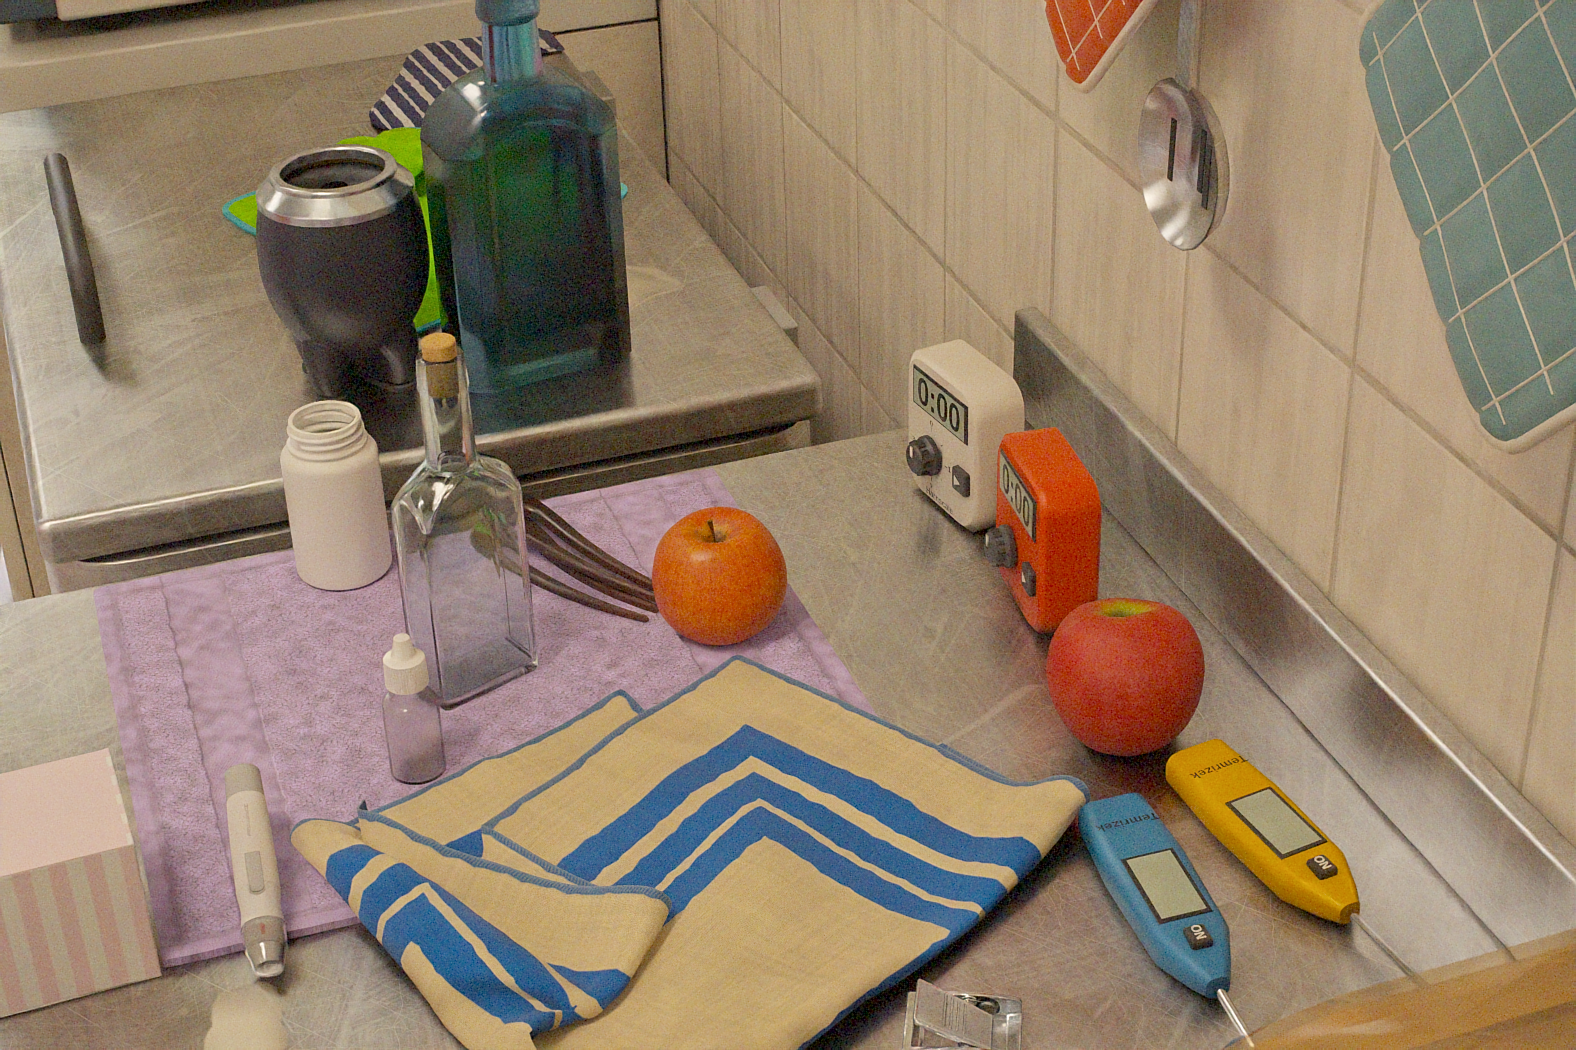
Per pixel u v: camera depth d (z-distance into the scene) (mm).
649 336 1419
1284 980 952
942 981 958
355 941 988
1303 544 1099
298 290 1310
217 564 1239
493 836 1015
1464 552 969
